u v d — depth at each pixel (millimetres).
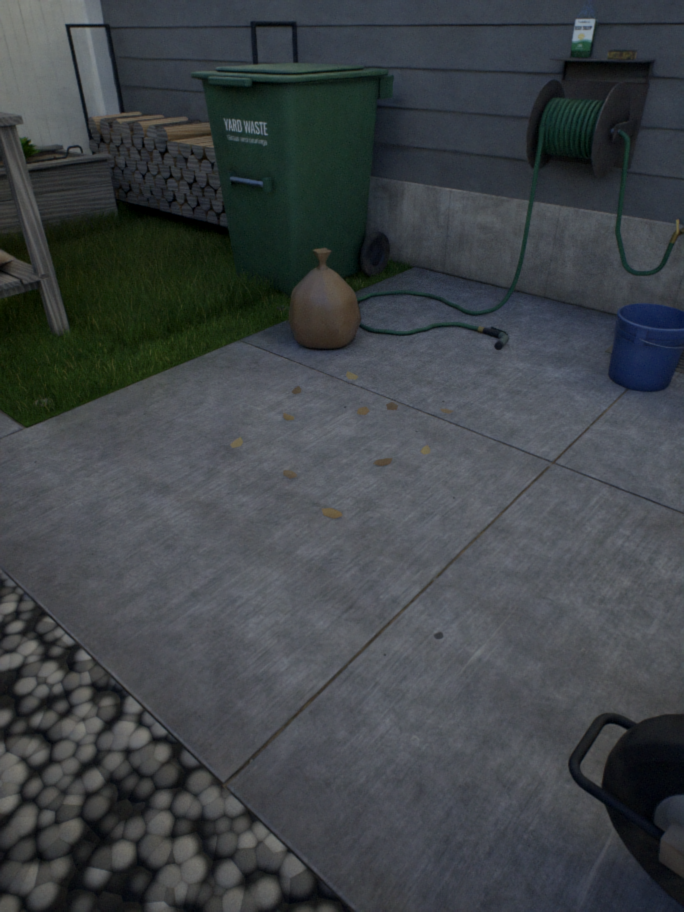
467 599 1539
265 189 2924
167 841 1083
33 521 1789
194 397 2387
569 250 3058
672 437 2142
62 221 4037
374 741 1233
